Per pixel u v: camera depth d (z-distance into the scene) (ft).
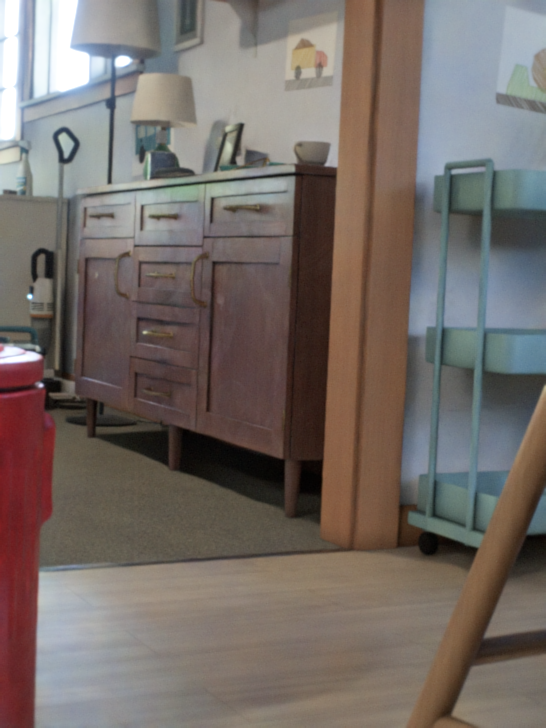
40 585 7.608
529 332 9.326
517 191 8.018
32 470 4.872
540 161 9.462
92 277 13.823
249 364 10.468
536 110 9.405
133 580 7.834
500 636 3.658
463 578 8.269
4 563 4.724
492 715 5.667
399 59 8.781
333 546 9.077
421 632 6.958
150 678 5.974
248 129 13.770
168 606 7.266
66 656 6.252
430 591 7.885
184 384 11.628
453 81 9.063
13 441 4.723
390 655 6.508
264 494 11.083
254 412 10.382
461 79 9.092
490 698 5.898
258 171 10.201
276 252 10.007
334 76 12.160
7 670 4.785
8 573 4.751
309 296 9.880
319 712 5.611
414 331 9.086
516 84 9.305
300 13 12.760
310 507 10.560
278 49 13.171
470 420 9.368
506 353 8.094
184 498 10.718
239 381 10.629
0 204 18.501
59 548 8.622
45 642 6.467
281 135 13.101
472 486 8.304
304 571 8.273
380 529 9.024
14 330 16.863
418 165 8.989
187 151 15.200
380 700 5.806
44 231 18.827
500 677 6.220
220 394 10.953
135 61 16.544
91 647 6.418
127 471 11.998
